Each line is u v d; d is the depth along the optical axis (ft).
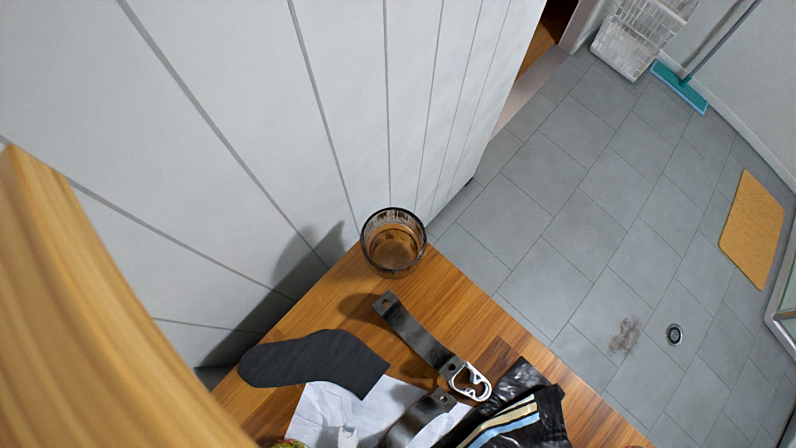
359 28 1.104
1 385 0.198
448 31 1.564
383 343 1.750
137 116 0.713
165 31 0.628
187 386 0.258
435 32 1.485
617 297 4.576
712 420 3.985
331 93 1.255
